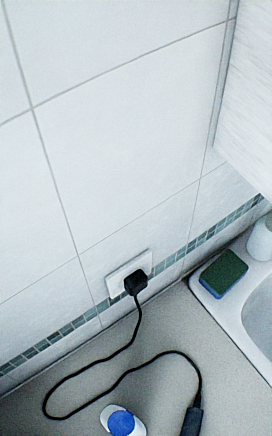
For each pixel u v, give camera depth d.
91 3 0.249
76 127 0.333
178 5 0.295
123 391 0.741
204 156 0.515
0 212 0.351
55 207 0.398
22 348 0.619
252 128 0.416
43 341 0.650
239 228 0.874
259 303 0.948
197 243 0.761
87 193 0.415
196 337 0.792
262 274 0.856
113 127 0.362
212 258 0.882
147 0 0.274
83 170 0.382
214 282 0.819
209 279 0.823
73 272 0.529
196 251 0.796
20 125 0.293
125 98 0.343
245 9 0.327
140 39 0.300
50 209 0.395
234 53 0.374
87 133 0.347
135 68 0.322
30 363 0.697
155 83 0.351
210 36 0.346
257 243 0.824
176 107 0.398
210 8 0.318
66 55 0.271
